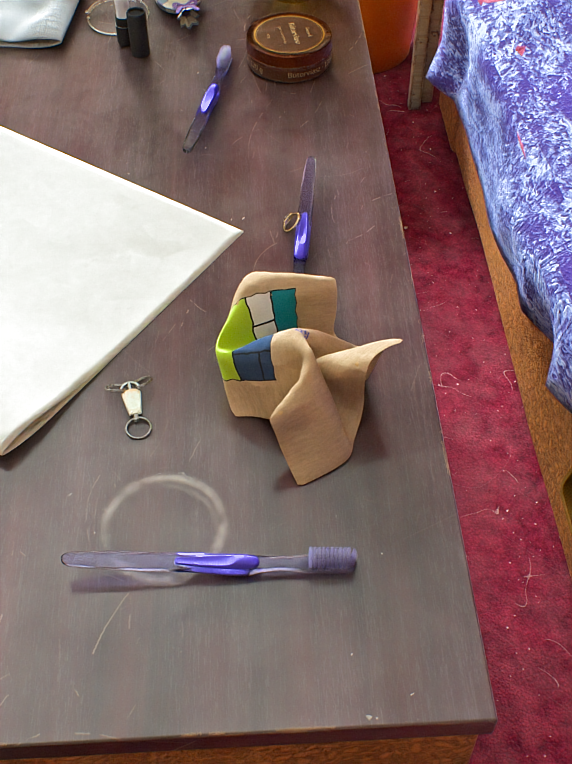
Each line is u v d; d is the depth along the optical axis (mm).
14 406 733
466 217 1626
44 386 752
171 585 651
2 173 933
